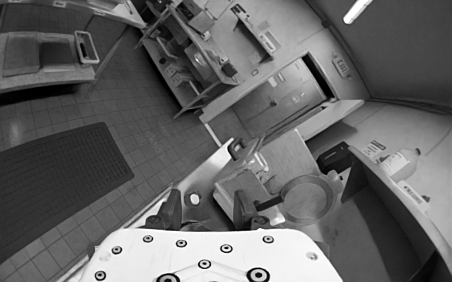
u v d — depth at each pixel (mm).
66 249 573
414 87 1048
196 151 2376
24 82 524
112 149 1280
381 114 1486
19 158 522
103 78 1520
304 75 4233
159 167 1668
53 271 405
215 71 1952
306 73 4203
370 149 1175
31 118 683
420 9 436
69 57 928
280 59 2373
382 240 497
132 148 1492
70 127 997
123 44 2092
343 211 867
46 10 854
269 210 501
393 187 432
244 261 54
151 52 2197
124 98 1692
